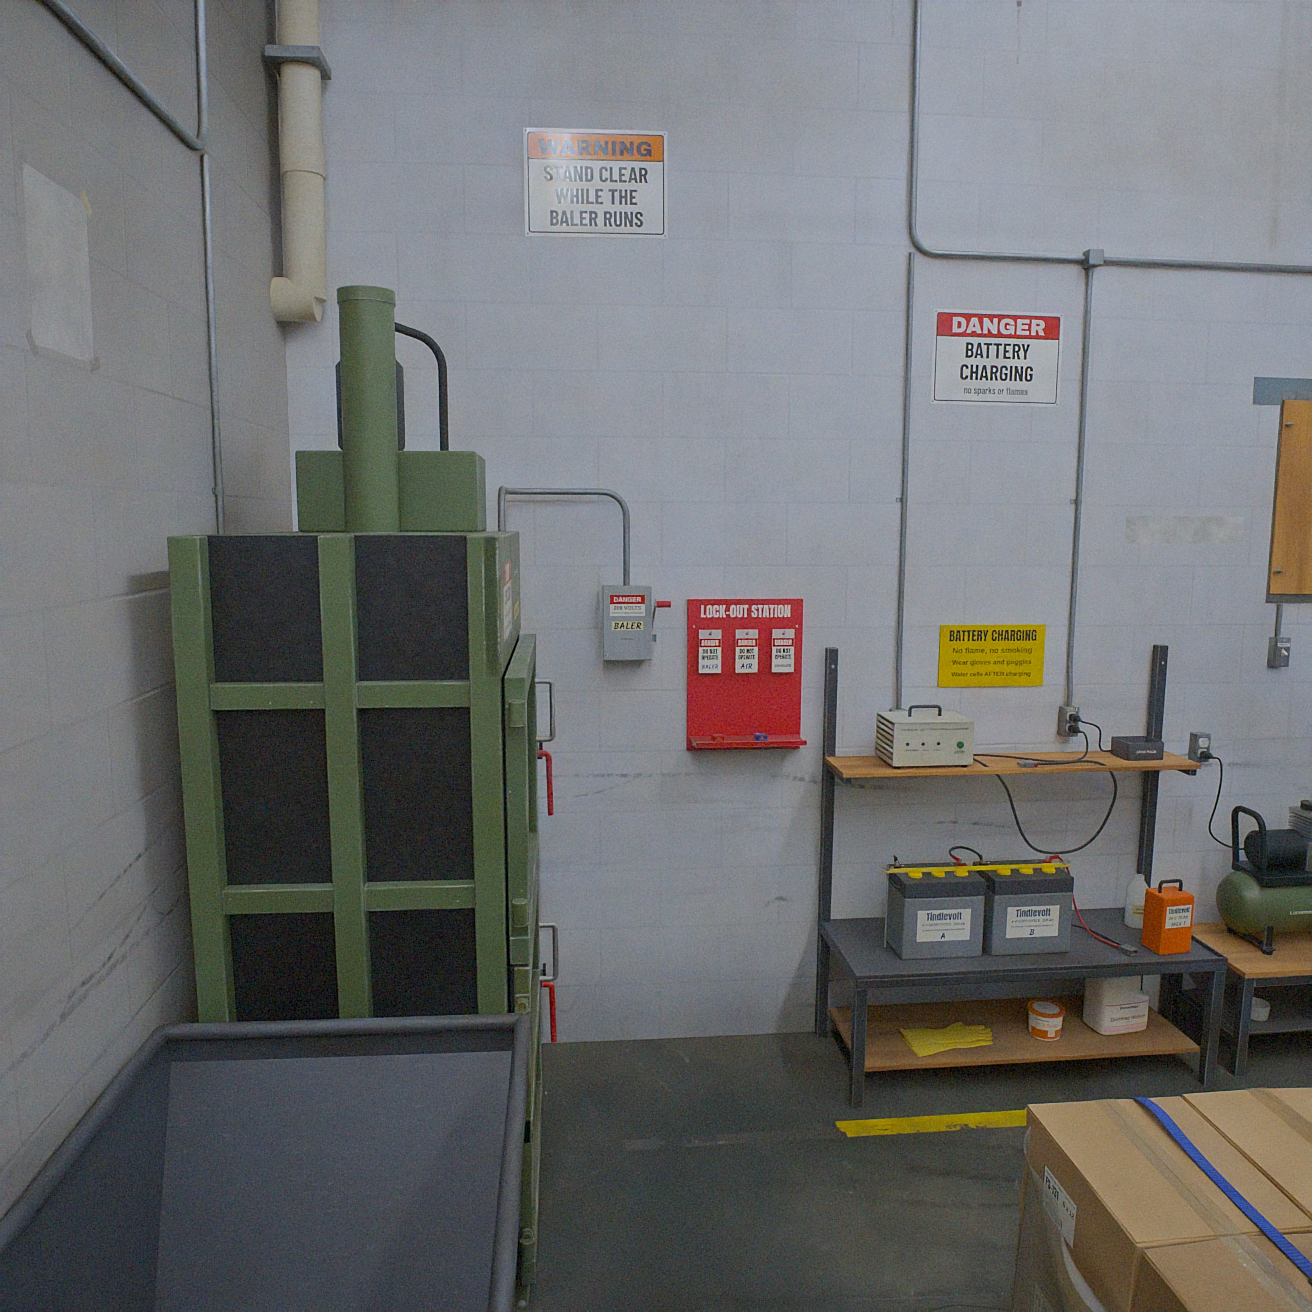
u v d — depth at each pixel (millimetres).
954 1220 2535
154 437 2055
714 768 3344
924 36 3091
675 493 3212
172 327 2151
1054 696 3418
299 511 2451
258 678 1992
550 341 3115
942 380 3238
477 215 3046
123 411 1908
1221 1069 3234
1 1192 1448
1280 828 3563
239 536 1952
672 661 3283
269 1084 1859
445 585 2001
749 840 3388
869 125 3112
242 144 2622
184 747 1946
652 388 3162
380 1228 1763
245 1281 1709
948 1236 2477
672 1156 2804
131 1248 1628
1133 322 3270
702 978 3440
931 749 3140
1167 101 3184
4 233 1488
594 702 3278
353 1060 1890
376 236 3028
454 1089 1880
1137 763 3223
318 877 2056
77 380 1723
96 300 1793
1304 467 3372
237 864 2038
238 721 2000
